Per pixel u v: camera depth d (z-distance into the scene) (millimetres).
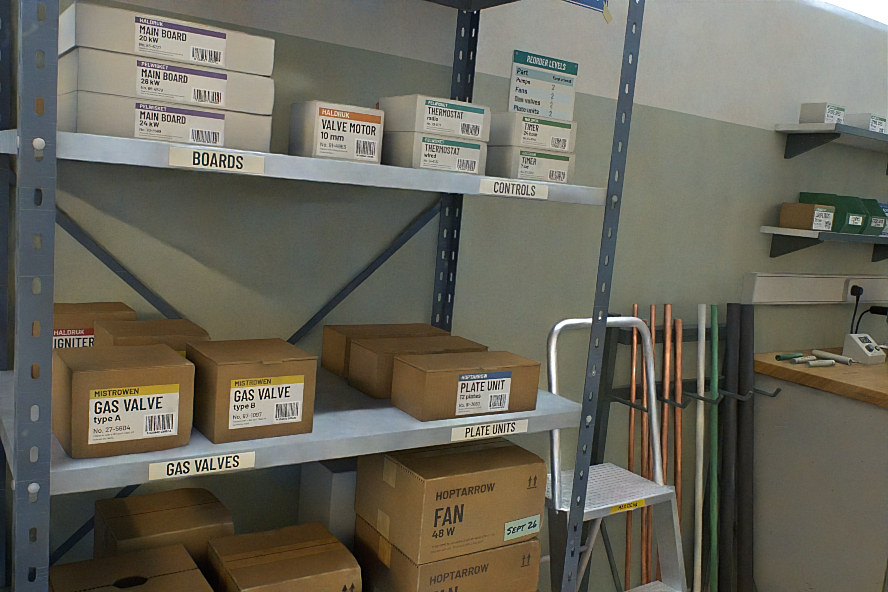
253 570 1205
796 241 2484
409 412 1297
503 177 1309
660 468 1833
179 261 1508
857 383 2250
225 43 995
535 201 1977
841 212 2455
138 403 1007
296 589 1194
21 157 860
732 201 2413
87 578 1131
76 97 914
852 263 2857
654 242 2248
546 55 1920
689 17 2175
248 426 1101
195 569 1184
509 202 1931
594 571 2340
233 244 1562
